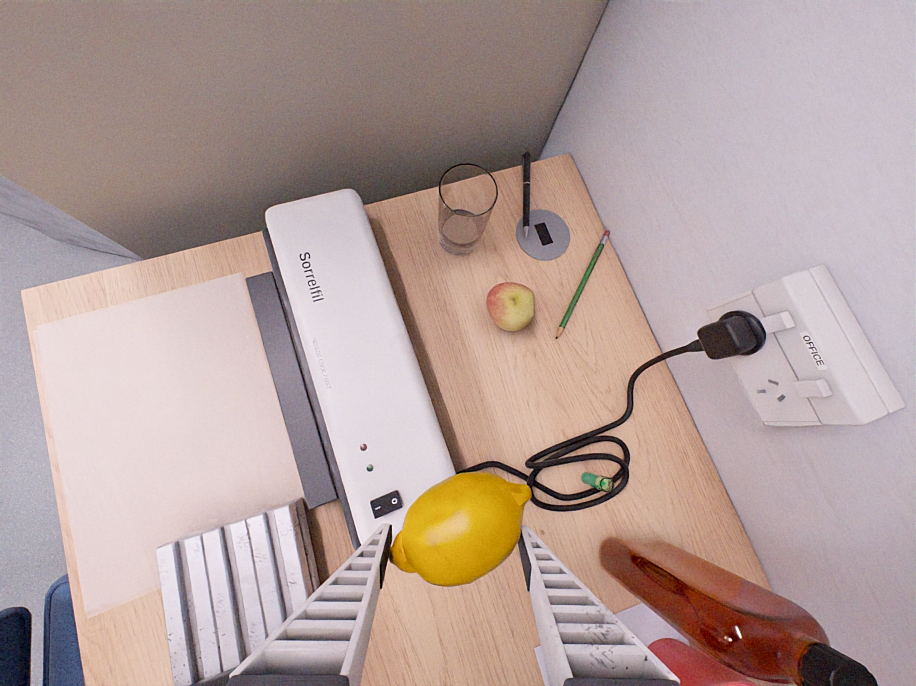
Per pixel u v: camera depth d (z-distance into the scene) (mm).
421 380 362
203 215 468
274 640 125
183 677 315
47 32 259
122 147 351
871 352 263
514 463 423
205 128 361
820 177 264
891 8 211
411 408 350
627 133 415
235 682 112
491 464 409
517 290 405
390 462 338
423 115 437
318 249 373
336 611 138
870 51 223
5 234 1121
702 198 354
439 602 386
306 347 355
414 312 448
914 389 253
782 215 294
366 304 367
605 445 439
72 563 361
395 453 340
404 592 385
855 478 306
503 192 495
